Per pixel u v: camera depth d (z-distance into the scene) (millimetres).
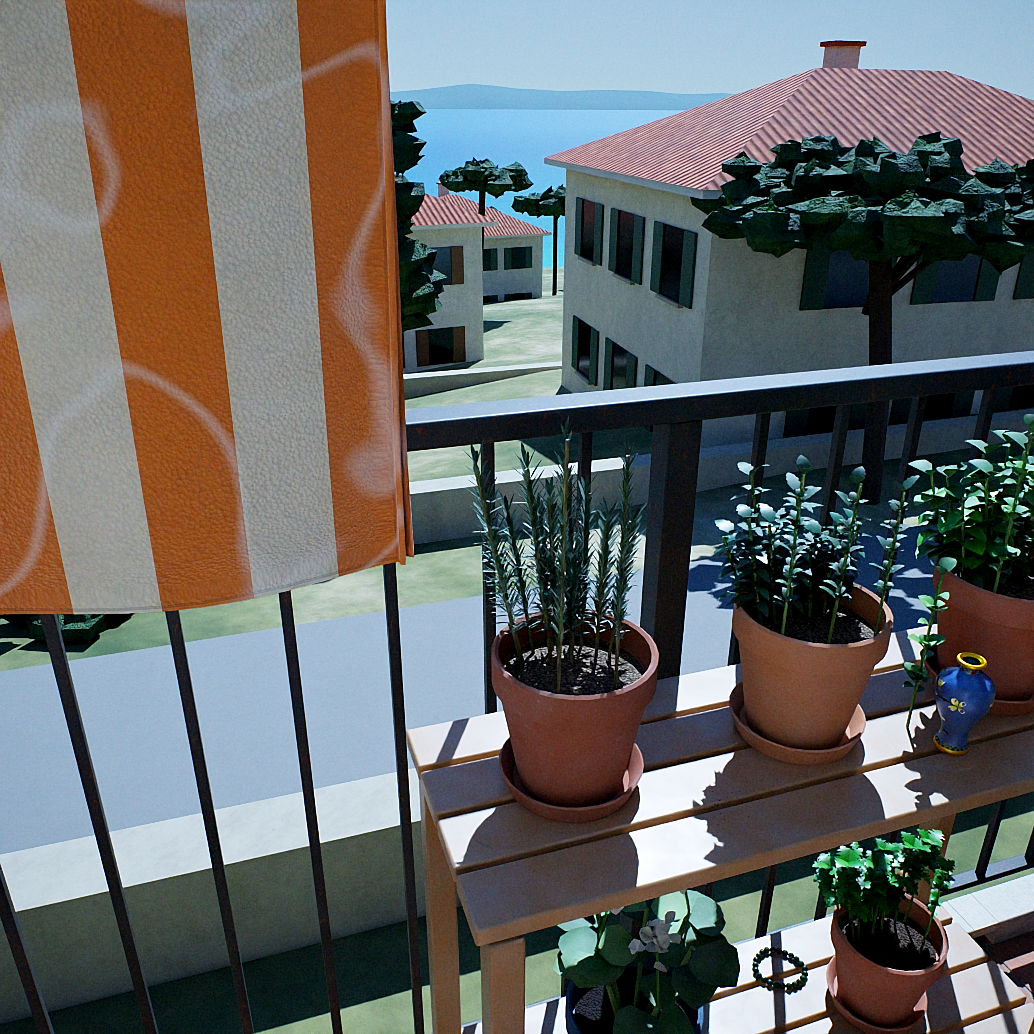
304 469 538
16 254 451
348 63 471
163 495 509
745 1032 1108
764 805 814
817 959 1204
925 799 822
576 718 729
